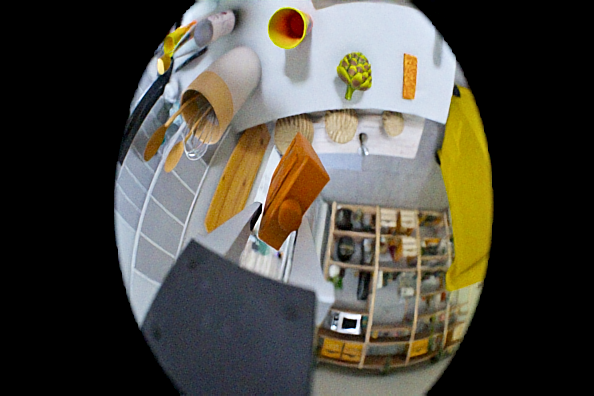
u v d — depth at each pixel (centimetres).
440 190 140.1
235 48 24.8
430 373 55.1
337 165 185.2
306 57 29.5
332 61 28.8
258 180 77.7
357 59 22.1
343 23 19.4
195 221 41.6
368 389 92.2
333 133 53.5
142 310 12.0
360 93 33.6
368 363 133.4
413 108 28.6
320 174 11.8
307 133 57.1
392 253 214.5
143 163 33.4
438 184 135.0
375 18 15.0
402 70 22.2
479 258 23.9
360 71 22.8
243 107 46.6
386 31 16.4
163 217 27.3
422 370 76.4
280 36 20.1
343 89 34.5
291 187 12.1
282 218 11.8
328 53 27.2
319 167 11.7
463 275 36.5
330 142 68.5
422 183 150.4
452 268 57.1
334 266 213.6
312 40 25.2
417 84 22.4
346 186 215.1
